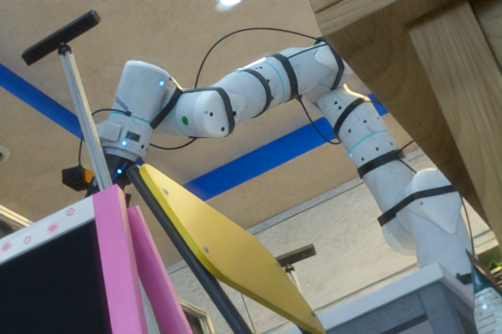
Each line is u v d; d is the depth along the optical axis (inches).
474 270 62.03
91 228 79.57
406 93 52.96
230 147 181.52
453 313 91.09
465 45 47.16
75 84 107.47
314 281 191.32
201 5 149.97
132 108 118.83
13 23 141.57
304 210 194.96
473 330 98.79
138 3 145.78
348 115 128.13
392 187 126.02
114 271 76.65
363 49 48.89
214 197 184.73
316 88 129.59
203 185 185.57
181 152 178.39
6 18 140.39
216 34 156.13
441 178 122.61
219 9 151.80
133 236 81.62
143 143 119.16
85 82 156.15
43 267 79.46
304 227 194.10
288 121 180.29
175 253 196.80
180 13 150.03
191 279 197.98
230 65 163.13
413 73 51.69
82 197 172.62
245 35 158.30
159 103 120.25
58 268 78.91
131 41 151.79
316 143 181.47
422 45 47.73
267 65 123.60
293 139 182.80
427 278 91.82
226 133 119.06
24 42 145.24
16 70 149.42
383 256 188.80
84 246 79.01
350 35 47.74
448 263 119.52
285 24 158.96
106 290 76.11
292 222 194.95
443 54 47.36
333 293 189.84
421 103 54.12
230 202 187.69
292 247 193.89
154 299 81.17
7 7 138.78
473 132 46.19
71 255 79.05
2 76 146.11
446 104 46.81
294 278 157.67
